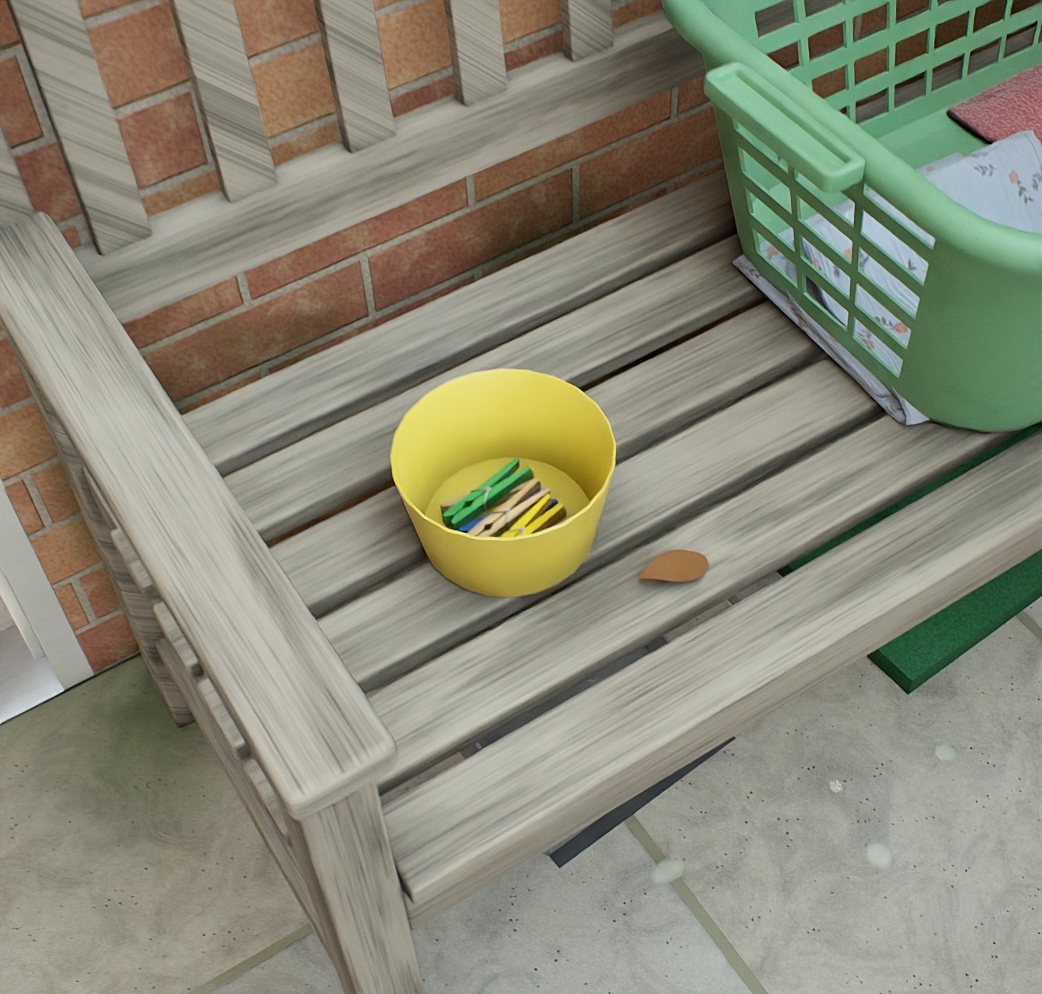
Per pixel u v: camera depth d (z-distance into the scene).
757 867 1.332
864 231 1.142
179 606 0.769
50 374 0.879
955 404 1.045
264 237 1.108
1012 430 1.075
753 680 0.953
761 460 1.076
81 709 1.463
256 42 1.108
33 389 1.074
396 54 1.186
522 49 1.255
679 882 1.326
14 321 0.910
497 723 0.951
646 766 0.968
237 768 1.238
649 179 1.454
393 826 0.898
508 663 0.969
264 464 1.086
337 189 1.118
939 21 1.245
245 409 1.122
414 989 0.987
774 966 1.274
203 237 1.079
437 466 1.054
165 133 1.116
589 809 0.963
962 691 1.438
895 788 1.375
